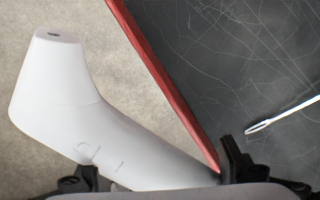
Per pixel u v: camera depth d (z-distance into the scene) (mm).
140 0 272
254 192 137
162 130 1227
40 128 178
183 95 293
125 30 234
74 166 1231
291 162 320
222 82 294
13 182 1228
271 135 310
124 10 255
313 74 300
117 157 188
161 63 285
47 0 1094
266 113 304
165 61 285
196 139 257
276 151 315
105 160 186
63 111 180
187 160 209
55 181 1240
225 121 302
